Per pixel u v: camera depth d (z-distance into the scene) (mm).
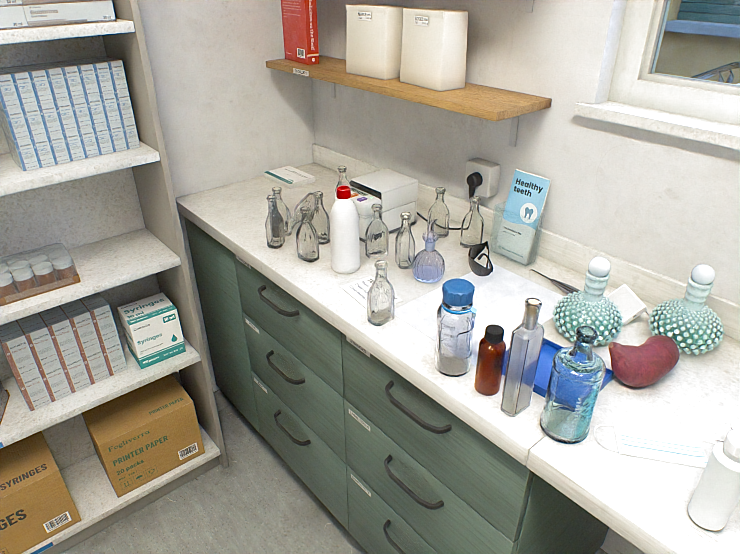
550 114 1228
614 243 1212
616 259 1206
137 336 1564
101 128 1309
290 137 1921
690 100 1045
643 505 738
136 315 1579
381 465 1266
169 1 1494
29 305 1297
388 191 1411
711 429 857
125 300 1730
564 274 1288
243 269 1515
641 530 710
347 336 1186
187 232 1780
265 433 1848
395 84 1353
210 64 1637
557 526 1119
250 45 1695
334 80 1470
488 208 1456
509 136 1326
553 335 1079
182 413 1746
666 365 919
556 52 1167
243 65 1705
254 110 1790
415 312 1152
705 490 680
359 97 1720
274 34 1732
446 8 1350
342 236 1242
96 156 1326
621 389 941
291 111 1882
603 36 1079
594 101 1139
